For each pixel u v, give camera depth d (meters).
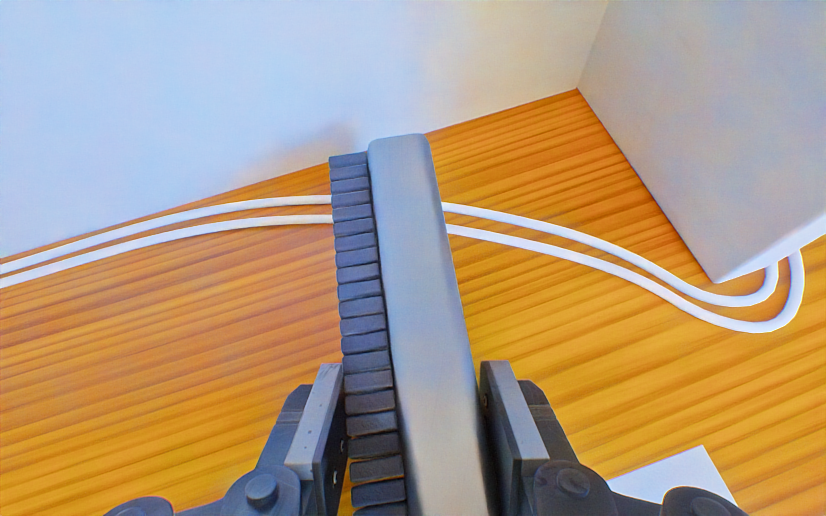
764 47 0.098
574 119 0.167
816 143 0.094
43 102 0.111
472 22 0.131
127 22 0.101
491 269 0.142
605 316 0.134
